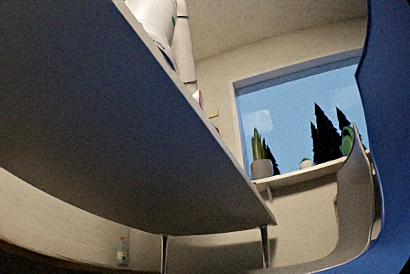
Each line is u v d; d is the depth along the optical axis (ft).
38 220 2.954
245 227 3.351
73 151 1.255
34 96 0.825
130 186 1.717
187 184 1.646
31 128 1.042
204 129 1.059
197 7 6.161
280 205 4.043
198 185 1.663
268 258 2.930
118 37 0.634
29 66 0.676
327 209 3.517
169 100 0.892
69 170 1.516
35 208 2.987
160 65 0.748
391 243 0.536
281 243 3.595
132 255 4.791
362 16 5.548
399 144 0.663
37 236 2.791
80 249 3.611
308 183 4.003
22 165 1.527
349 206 1.834
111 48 0.668
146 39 0.687
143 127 1.044
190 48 2.310
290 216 3.819
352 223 1.672
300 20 6.279
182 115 0.972
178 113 0.961
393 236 0.550
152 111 0.948
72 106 0.902
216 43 7.339
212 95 6.653
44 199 3.254
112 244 4.518
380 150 0.862
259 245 3.770
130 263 4.673
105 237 4.406
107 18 0.570
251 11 6.211
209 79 7.141
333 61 5.601
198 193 1.820
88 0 0.506
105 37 0.628
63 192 2.053
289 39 6.560
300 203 3.864
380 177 0.841
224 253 3.975
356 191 1.659
